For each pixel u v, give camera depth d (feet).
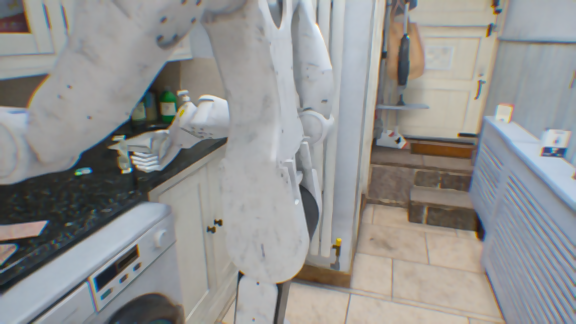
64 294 2.348
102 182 3.517
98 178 3.612
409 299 6.131
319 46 2.500
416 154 9.563
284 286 2.386
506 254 5.749
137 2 1.101
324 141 5.456
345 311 5.847
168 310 3.370
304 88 2.560
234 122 1.968
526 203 5.198
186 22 1.299
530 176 5.164
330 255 6.280
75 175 3.683
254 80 1.843
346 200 5.811
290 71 2.089
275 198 1.907
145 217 3.215
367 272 6.814
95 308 2.643
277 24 1.937
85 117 1.262
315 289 6.345
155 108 6.016
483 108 9.985
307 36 2.457
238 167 1.900
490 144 7.345
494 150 7.036
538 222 4.832
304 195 2.311
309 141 2.405
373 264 7.053
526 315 4.790
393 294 6.241
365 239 7.916
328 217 5.583
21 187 3.386
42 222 2.752
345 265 6.263
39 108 1.255
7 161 1.321
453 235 8.106
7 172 1.332
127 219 3.178
